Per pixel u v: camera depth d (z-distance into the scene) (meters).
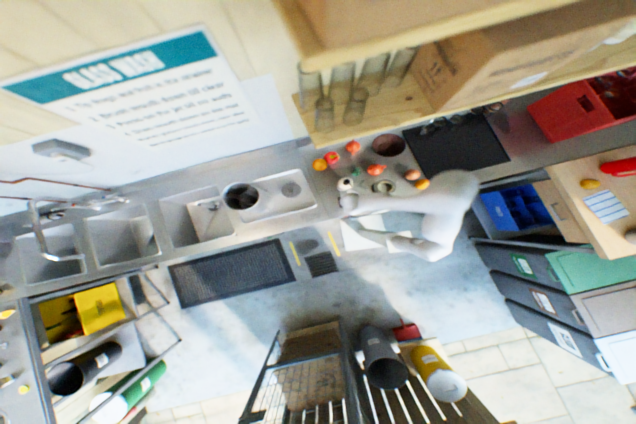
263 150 0.969
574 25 0.386
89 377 1.271
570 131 0.885
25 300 1.064
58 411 1.339
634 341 1.111
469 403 1.152
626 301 1.134
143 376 1.630
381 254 1.834
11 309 1.026
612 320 1.128
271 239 1.903
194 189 1.054
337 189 1.011
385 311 1.779
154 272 1.927
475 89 0.507
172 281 1.906
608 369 1.111
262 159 1.050
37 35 0.334
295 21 0.294
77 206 0.971
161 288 1.907
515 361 1.684
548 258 1.187
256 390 1.150
